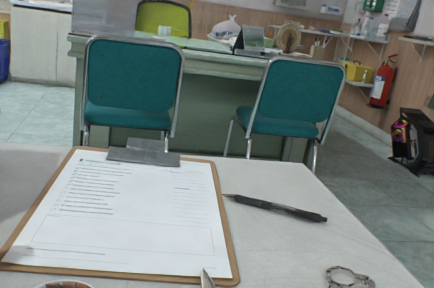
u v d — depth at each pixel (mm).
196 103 2587
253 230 511
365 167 3219
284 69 1993
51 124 3096
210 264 422
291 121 2308
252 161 739
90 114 1936
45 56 4063
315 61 1991
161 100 1895
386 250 512
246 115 2315
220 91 2590
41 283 369
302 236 514
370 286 429
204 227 492
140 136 2590
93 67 1762
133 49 1748
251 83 2610
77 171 585
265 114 2115
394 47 3950
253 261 448
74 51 2239
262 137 2743
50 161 614
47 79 4135
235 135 2704
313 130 2250
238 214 544
